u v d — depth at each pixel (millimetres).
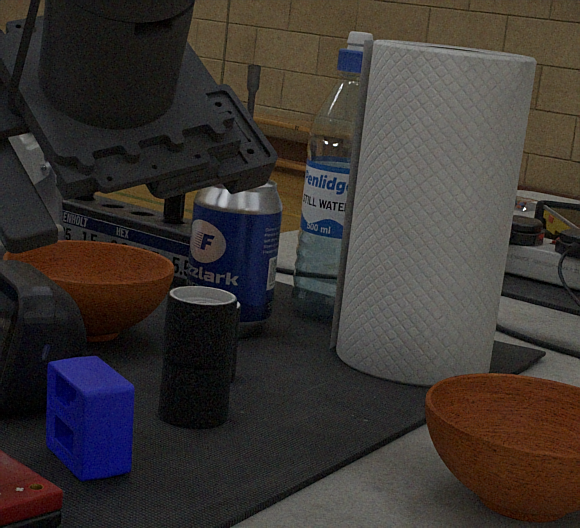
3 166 466
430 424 604
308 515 583
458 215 760
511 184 779
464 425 655
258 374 775
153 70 444
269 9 6652
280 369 791
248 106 935
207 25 6923
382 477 640
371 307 789
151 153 466
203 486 594
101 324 778
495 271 790
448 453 591
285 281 1048
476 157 753
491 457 567
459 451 581
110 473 588
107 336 808
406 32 6166
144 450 631
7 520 512
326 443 669
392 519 589
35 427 645
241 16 6771
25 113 464
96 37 425
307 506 593
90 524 540
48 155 454
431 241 763
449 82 740
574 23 5640
